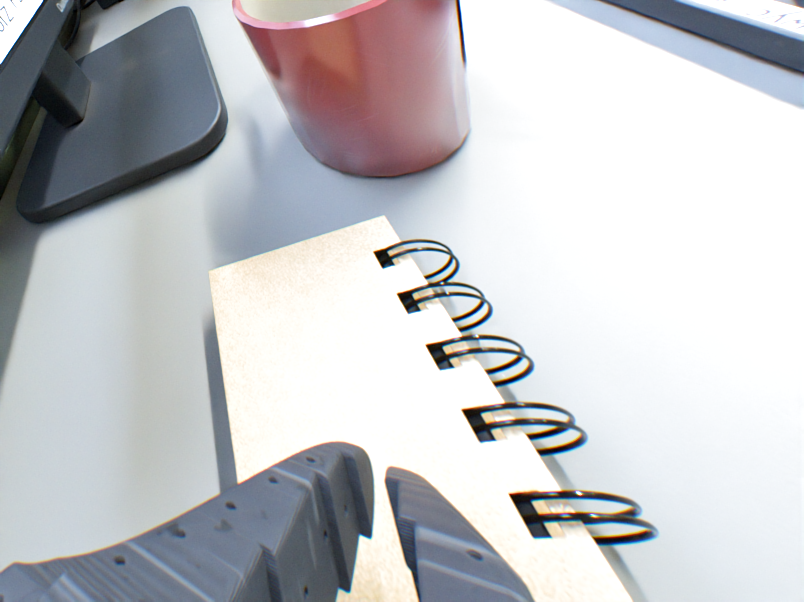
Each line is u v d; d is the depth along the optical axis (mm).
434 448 83
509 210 126
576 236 113
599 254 107
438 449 83
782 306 86
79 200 238
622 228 109
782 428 76
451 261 116
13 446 153
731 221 99
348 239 125
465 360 90
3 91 161
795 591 65
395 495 61
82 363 165
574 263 109
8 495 140
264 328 119
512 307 109
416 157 144
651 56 139
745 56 124
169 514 113
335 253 124
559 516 68
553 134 136
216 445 120
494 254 120
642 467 80
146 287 177
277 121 213
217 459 117
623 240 107
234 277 137
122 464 129
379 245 119
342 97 133
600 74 143
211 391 132
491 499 74
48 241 239
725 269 94
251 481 61
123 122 272
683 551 72
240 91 252
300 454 67
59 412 154
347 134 145
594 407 89
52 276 214
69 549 119
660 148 118
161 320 161
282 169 187
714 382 83
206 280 164
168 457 124
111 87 328
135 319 167
